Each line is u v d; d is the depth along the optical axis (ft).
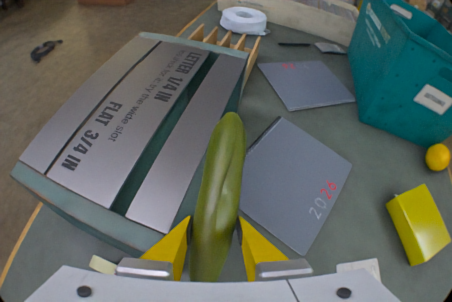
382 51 1.542
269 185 1.425
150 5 9.177
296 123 1.788
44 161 0.741
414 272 1.107
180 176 0.770
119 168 0.764
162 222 0.671
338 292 0.229
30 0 10.982
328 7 2.832
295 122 1.793
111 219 0.655
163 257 0.363
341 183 1.480
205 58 1.202
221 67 1.153
